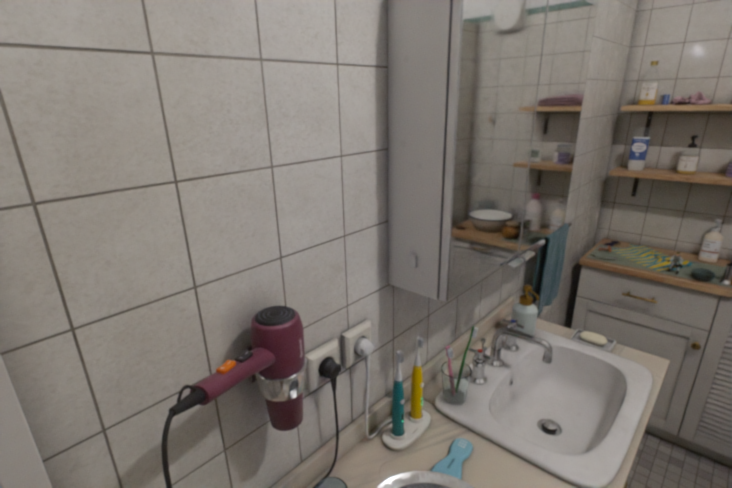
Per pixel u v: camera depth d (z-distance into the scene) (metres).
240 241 0.629
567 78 1.057
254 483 0.766
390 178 0.851
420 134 0.773
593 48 1.607
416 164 0.797
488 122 0.802
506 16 0.763
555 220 1.241
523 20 0.815
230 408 0.686
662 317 1.860
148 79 0.487
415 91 0.755
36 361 0.467
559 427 1.153
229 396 0.679
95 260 0.488
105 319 0.511
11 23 0.391
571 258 2.051
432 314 1.126
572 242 2.000
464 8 0.660
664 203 2.069
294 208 0.692
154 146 0.508
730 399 1.779
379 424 1.016
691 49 1.846
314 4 0.633
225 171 0.585
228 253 0.618
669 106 1.804
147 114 0.495
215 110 0.555
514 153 0.921
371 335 0.937
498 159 0.869
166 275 0.556
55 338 0.476
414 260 0.859
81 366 0.503
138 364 0.554
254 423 0.733
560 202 1.238
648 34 1.932
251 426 0.729
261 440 0.755
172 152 0.526
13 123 0.408
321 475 0.885
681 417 1.920
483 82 0.755
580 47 1.076
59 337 0.478
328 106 0.697
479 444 0.954
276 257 0.687
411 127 0.782
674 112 1.945
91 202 0.472
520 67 0.850
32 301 0.452
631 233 2.204
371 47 0.740
